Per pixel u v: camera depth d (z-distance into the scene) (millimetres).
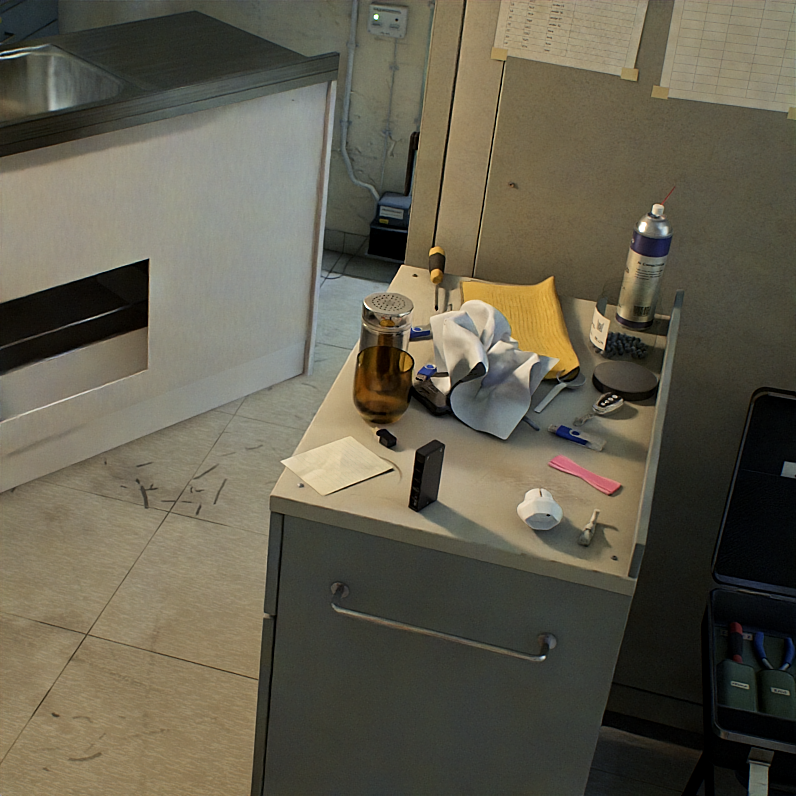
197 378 3486
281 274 3528
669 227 2055
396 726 1829
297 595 1770
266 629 1815
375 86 4130
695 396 2291
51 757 2531
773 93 2020
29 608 2875
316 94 3332
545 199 2202
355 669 1802
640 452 1837
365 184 4223
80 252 3054
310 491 1712
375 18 3993
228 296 3432
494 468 1782
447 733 1809
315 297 3632
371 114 4177
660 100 2073
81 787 2476
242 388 3625
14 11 4004
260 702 1883
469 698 1769
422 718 1809
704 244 2161
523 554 1633
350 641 1781
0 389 3154
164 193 3144
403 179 4248
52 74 3317
